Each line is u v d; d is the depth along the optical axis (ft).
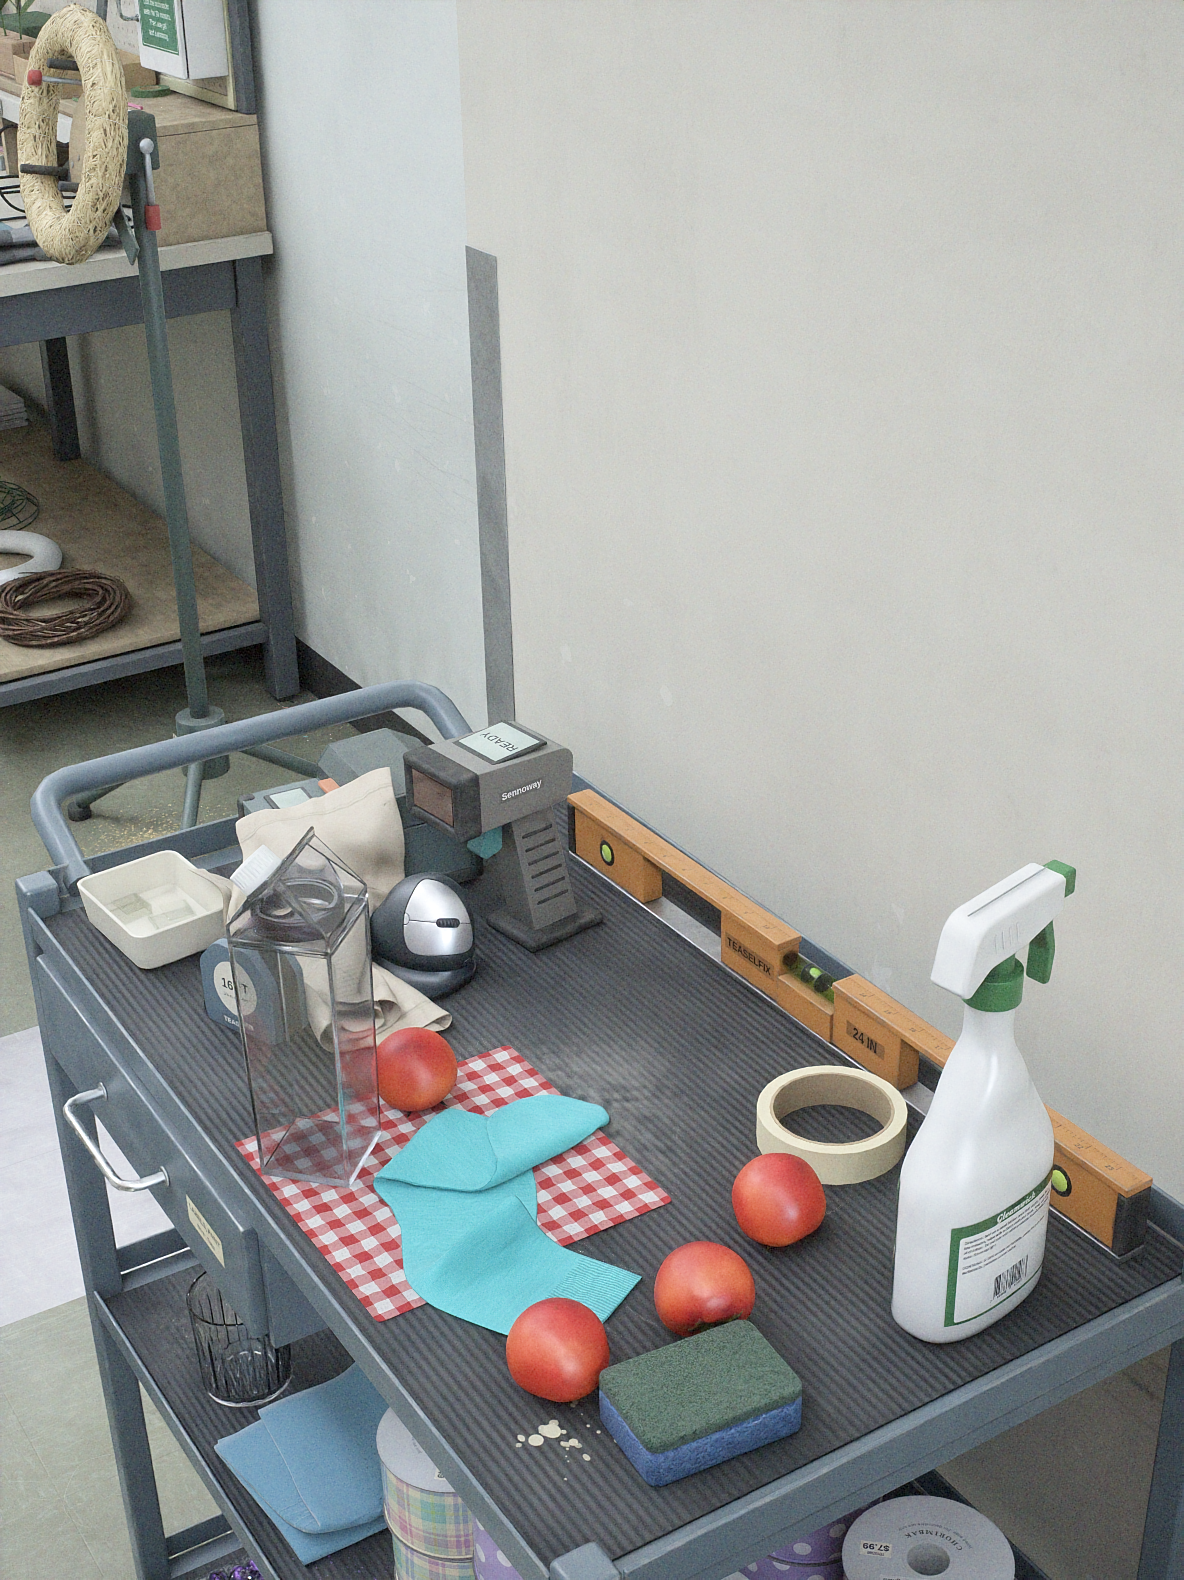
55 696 13.566
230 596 13.456
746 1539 3.493
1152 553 3.943
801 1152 4.340
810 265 4.600
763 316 4.797
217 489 14.050
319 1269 4.151
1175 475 3.841
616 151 5.134
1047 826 4.412
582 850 5.543
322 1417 5.416
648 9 4.862
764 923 4.927
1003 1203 3.816
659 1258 4.161
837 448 4.691
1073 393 4.011
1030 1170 3.847
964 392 4.278
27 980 10.538
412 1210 4.280
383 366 11.384
